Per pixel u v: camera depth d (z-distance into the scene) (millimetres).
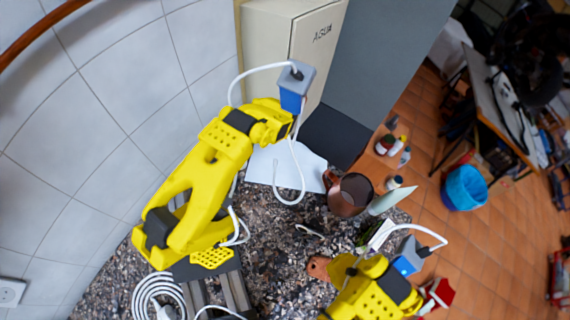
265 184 497
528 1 1135
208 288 371
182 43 285
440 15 351
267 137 206
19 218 138
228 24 341
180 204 413
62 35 118
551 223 1381
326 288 389
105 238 337
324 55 532
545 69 615
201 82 381
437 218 1393
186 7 244
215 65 386
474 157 1313
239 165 203
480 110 983
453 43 2004
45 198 181
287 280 394
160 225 160
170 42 264
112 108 240
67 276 252
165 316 304
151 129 334
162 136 369
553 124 1777
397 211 484
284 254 420
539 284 991
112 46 187
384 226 391
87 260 301
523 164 1327
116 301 322
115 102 239
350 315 133
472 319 961
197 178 182
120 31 184
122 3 160
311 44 416
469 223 1378
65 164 201
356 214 404
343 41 592
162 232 159
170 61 287
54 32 107
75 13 116
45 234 191
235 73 458
